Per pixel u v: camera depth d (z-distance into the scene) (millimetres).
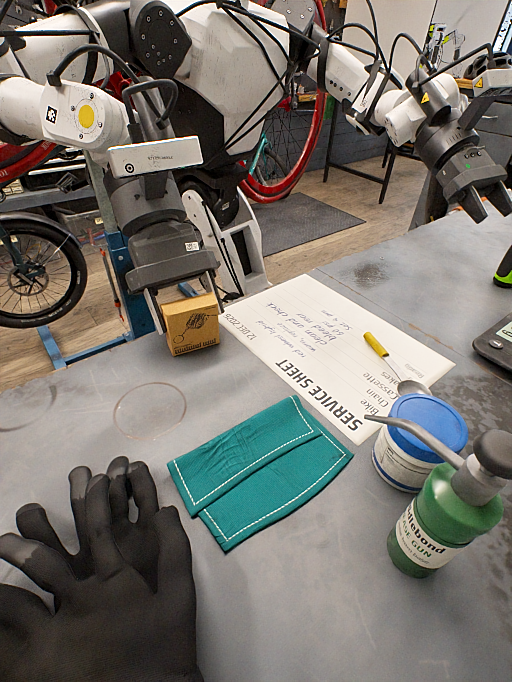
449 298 605
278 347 498
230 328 527
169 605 236
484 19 3225
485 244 766
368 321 549
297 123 3803
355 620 271
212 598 279
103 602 236
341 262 688
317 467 361
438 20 3494
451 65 579
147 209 422
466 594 286
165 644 223
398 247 743
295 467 361
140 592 241
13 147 852
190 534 313
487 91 543
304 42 878
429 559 263
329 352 493
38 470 353
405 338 522
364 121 873
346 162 4578
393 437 321
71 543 305
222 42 677
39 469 353
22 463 358
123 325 2008
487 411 426
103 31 580
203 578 288
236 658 253
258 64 750
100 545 255
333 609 276
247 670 249
